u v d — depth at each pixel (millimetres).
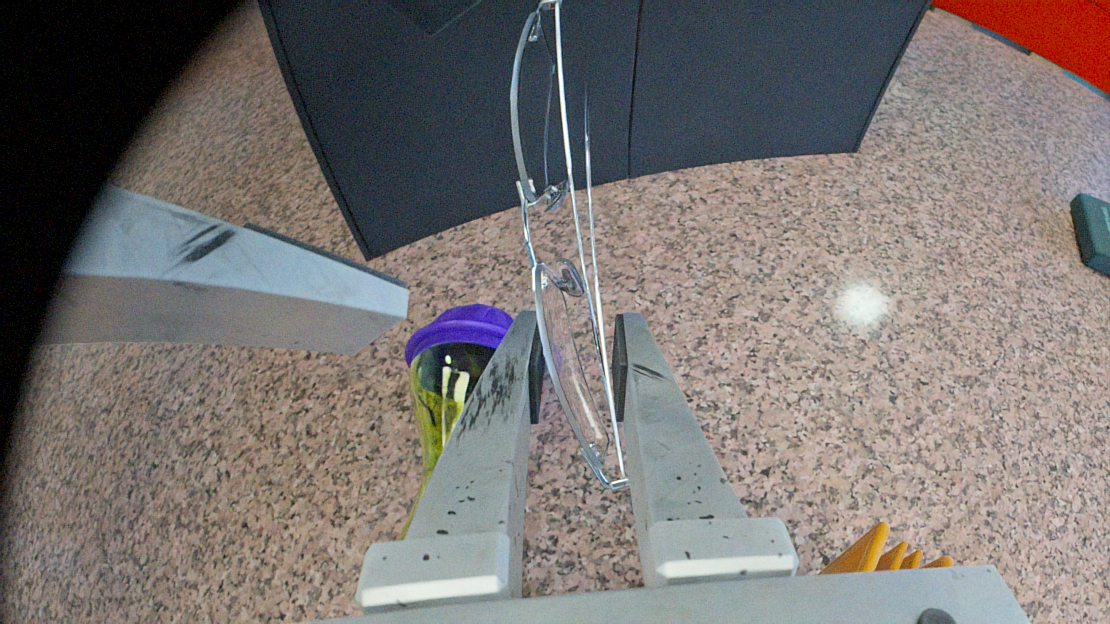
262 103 150
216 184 143
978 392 329
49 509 93
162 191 116
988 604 92
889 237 323
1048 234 382
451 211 210
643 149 246
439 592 63
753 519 91
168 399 143
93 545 116
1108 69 572
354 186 153
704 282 274
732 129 261
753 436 274
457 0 54
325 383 190
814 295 297
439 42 116
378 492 201
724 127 257
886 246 321
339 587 189
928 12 399
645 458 97
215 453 160
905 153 343
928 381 317
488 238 229
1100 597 342
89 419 110
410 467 208
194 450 154
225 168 145
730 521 89
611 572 241
